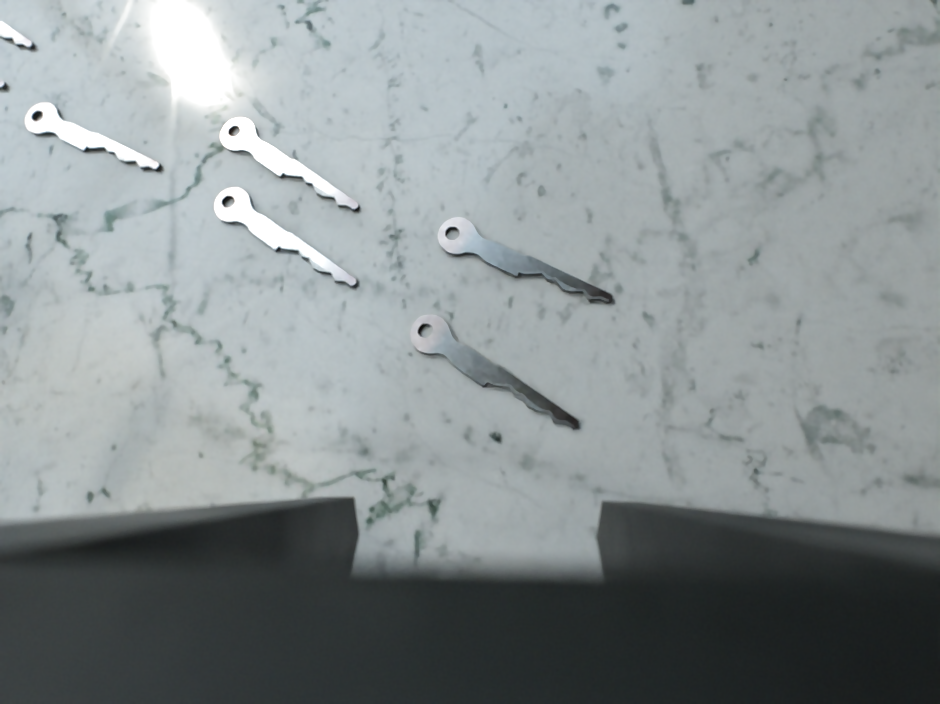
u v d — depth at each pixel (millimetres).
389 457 193
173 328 210
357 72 225
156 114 230
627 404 190
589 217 205
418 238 209
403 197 213
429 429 194
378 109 221
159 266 215
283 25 233
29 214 225
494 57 221
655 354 193
